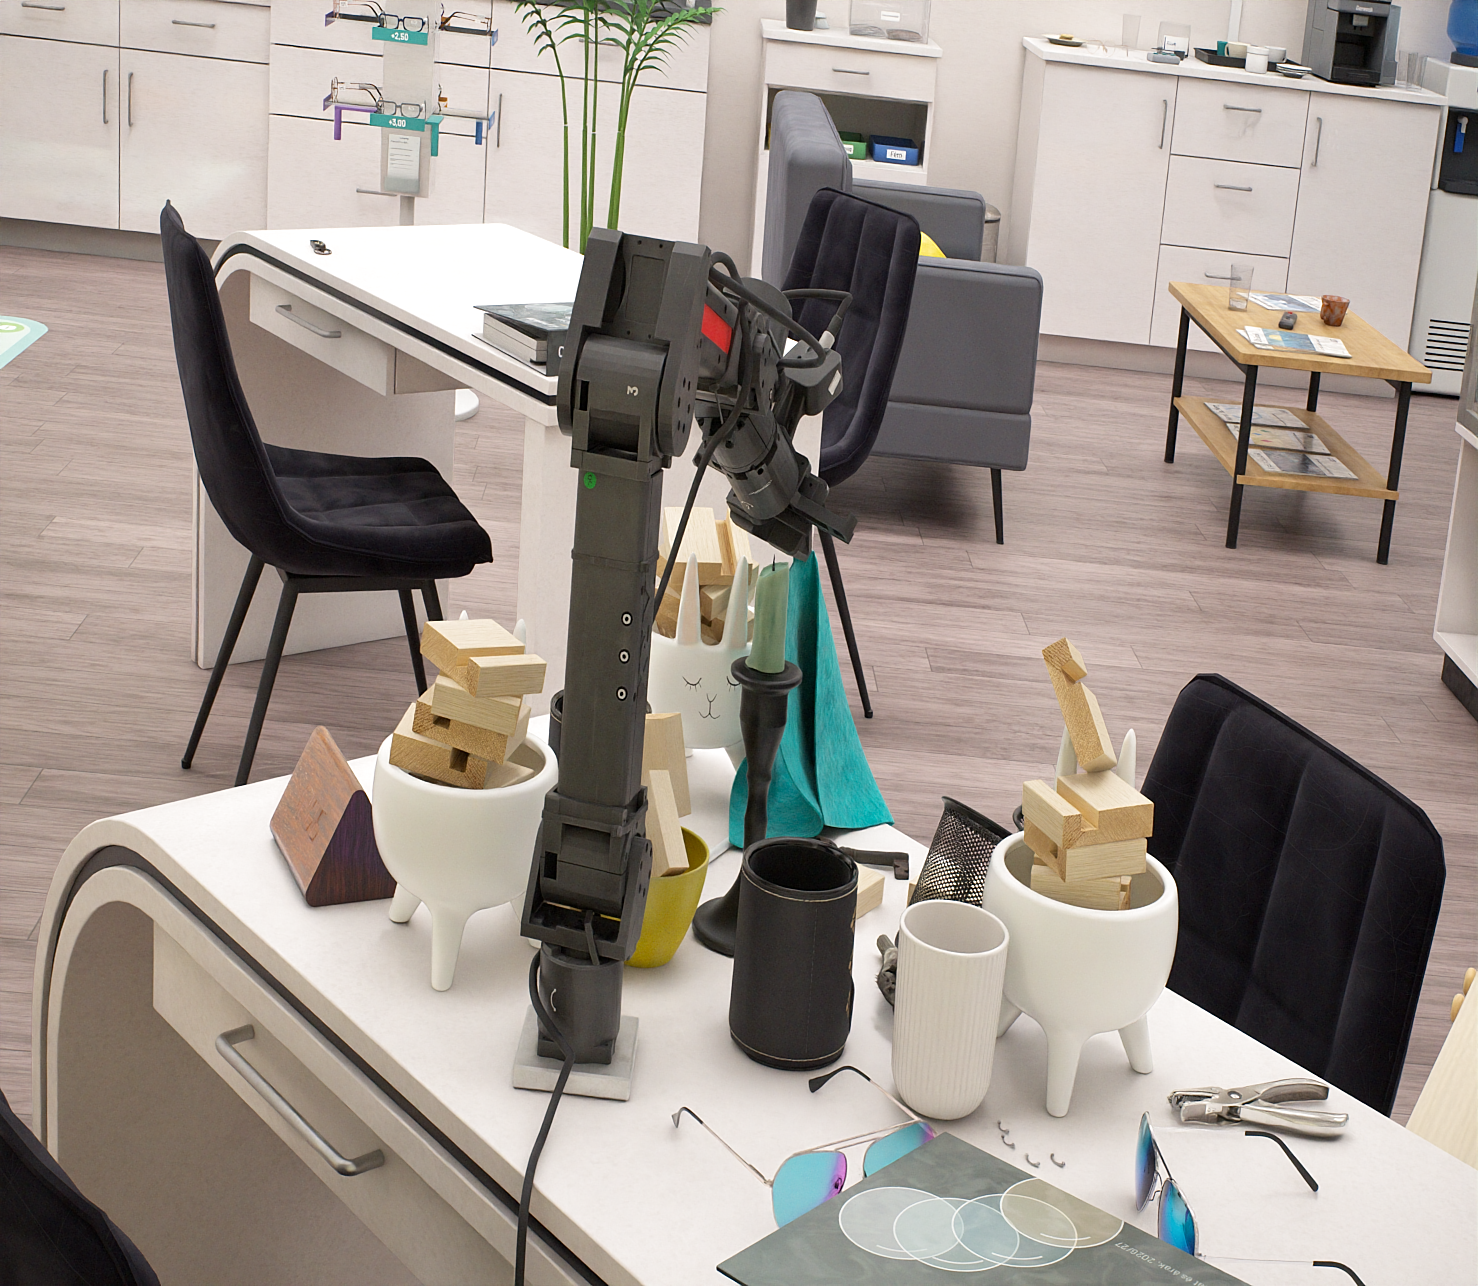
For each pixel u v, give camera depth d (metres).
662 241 1.496
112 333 6.948
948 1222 1.337
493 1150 1.452
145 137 7.820
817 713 1.940
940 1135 1.437
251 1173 2.191
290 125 7.749
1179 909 2.115
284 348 4.450
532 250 4.292
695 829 1.939
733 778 2.051
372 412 4.618
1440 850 1.839
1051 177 7.896
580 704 1.503
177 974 1.841
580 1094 1.519
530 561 3.454
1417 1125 2.323
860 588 5.445
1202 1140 1.558
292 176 7.790
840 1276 1.277
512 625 4.930
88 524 5.240
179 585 4.928
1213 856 2.078
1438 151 8.065
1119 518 6.285
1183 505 6.491
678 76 7.756
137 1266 1.147
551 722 1.815
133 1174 2.095
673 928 1.681
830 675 1.962
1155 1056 1.660
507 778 1.657
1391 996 1.841
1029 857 1.658
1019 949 1.553
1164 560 5.955
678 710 1.941
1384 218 7.972
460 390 6.664
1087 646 5.235
